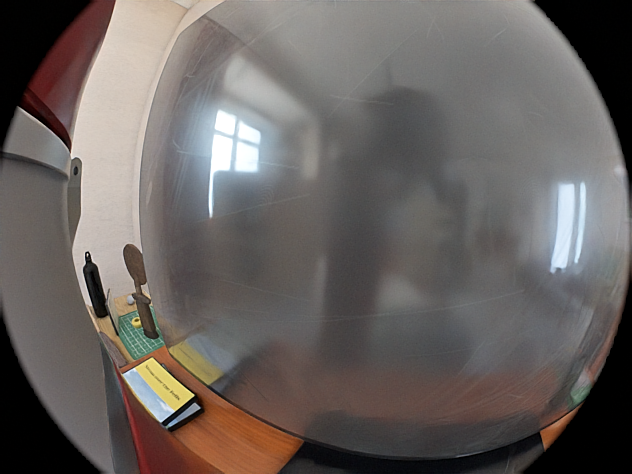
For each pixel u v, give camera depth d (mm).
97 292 416
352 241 89
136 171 736
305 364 110
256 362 128
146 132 166
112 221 685
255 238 110
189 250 140
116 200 694
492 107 52
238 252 117
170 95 140
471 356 68
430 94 64
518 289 57
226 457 115
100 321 397
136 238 799
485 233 64
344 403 103
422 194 74
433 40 54
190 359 184
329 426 113
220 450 124
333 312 97
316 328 102
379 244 84
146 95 679
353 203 86
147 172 166
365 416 98
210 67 113
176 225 144
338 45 75
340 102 81
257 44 94
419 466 88
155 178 157
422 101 66
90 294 389
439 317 76
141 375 184
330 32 75
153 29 446
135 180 747
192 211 132
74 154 389
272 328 115
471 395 67
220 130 112
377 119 76
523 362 51
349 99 79
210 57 113
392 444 92
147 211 171
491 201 61
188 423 152
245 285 118
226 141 111
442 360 76
